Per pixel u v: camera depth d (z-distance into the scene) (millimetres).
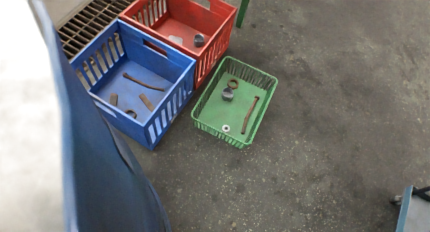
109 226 137
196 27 1263
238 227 907
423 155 1125
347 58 1327
